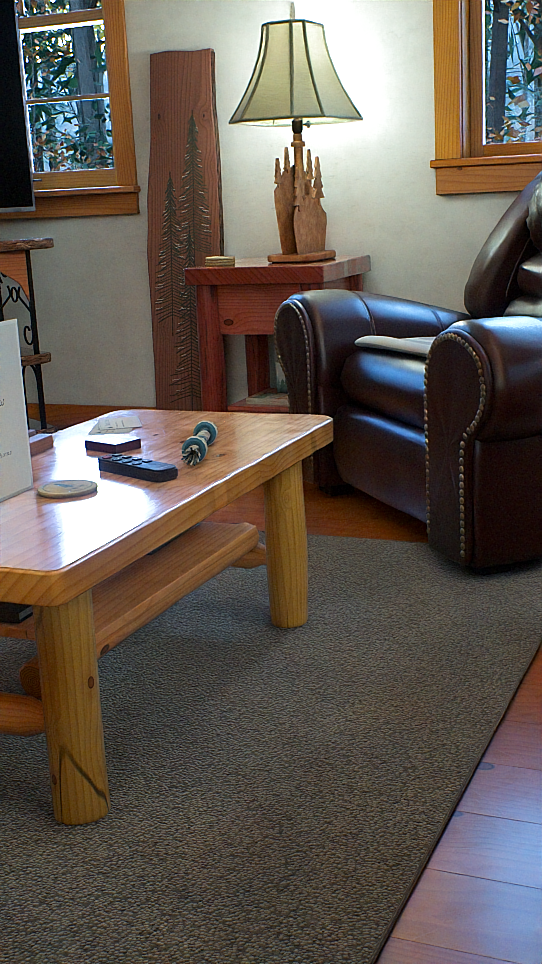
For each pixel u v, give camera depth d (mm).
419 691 2204
